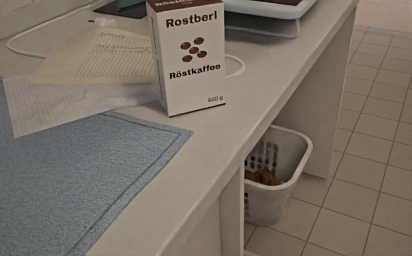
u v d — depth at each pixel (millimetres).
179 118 607
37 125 597
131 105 640
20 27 930
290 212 1650
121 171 503
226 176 522
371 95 2394
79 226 430
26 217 446
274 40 840
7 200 469
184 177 496
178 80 579
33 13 952
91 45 820
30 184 491
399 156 1919
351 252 1477
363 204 1672
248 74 717
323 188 1759
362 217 1614
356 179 1798
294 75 709
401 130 2092
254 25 916
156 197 469
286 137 1679
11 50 840
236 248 814
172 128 577
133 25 944
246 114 609
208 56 577
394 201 1680
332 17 940
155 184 488
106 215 442
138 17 975
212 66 588
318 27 891
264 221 1565
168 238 419
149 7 547
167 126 581
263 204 1483
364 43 3023
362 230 1560
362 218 1610
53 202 463
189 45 557
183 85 587
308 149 1560
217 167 510
